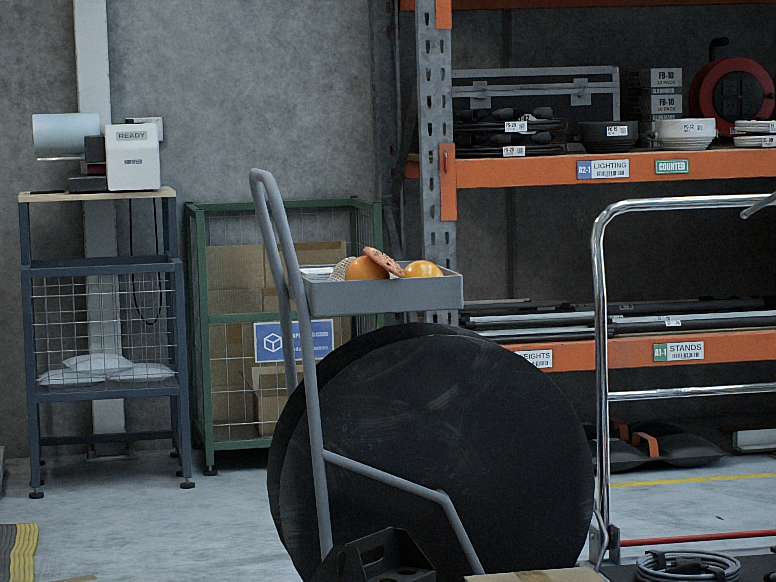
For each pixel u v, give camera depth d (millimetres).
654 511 4992
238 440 5673
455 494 3380
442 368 3353
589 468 3420
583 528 3429
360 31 6096
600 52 6243
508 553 3409
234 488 5457
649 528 4799
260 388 5671
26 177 5955
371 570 3067
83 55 5831
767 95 5899
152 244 6045
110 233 5899
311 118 6096
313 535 3342
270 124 6074
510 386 3379
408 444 3356
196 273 5866
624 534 4742
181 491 5437
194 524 5003
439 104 5233
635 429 5843
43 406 6035
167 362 6091
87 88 5843
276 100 6070
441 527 3382
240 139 6062
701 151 5389
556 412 3399
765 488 5237
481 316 5634
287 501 3327
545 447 3402
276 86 6066
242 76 6043
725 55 6320
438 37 5214
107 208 5890
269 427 5757
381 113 6051
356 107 6118
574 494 3420
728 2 6169
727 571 3457
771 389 3711
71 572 4524
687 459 5517
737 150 5400
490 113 5685
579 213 6285
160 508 5215
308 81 6082
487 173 5277
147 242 6042
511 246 6268
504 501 3398
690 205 3678
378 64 6034
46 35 5923
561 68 5708
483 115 5526
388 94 6049
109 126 5555
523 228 6256
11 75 5916
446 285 3270
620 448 5508
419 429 3357
